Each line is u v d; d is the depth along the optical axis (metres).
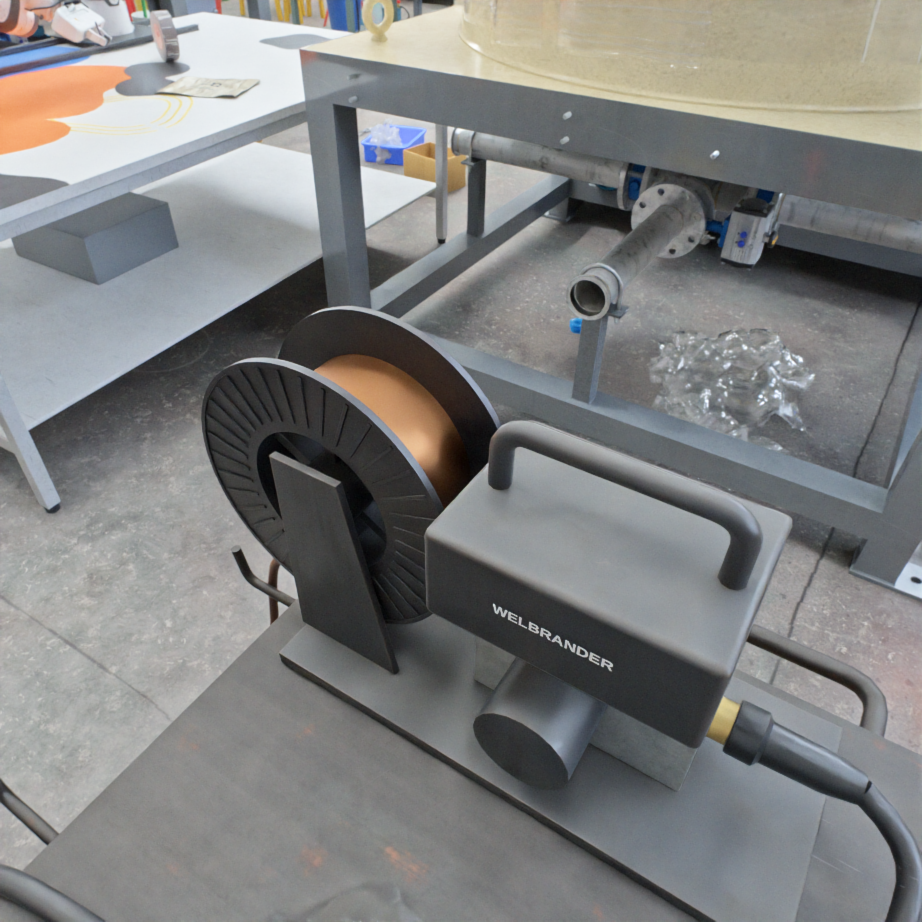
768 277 2.811
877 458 1.996
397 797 0.625
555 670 0.488
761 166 1.320
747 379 2.282
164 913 0.557
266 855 0.589
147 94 2.092
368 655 0.705
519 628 0.483
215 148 1.862
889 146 1.200
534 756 0.557
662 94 1.399
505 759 0.585
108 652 1.510
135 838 0.598
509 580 0.461
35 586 1.641
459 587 0.495
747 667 1.492
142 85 2.166
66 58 2.384
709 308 2.623
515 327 2.514
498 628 0.497
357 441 0.546
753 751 0.548
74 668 1.481
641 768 0.622
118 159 1.676
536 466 0.533
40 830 0.626
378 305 2.237
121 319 2.086
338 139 1.810
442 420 0.615
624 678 0.452
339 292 2.093
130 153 1.708
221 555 1.714
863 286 2.759
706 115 1.325
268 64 2.371
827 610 1.603
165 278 2.279
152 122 1.891
